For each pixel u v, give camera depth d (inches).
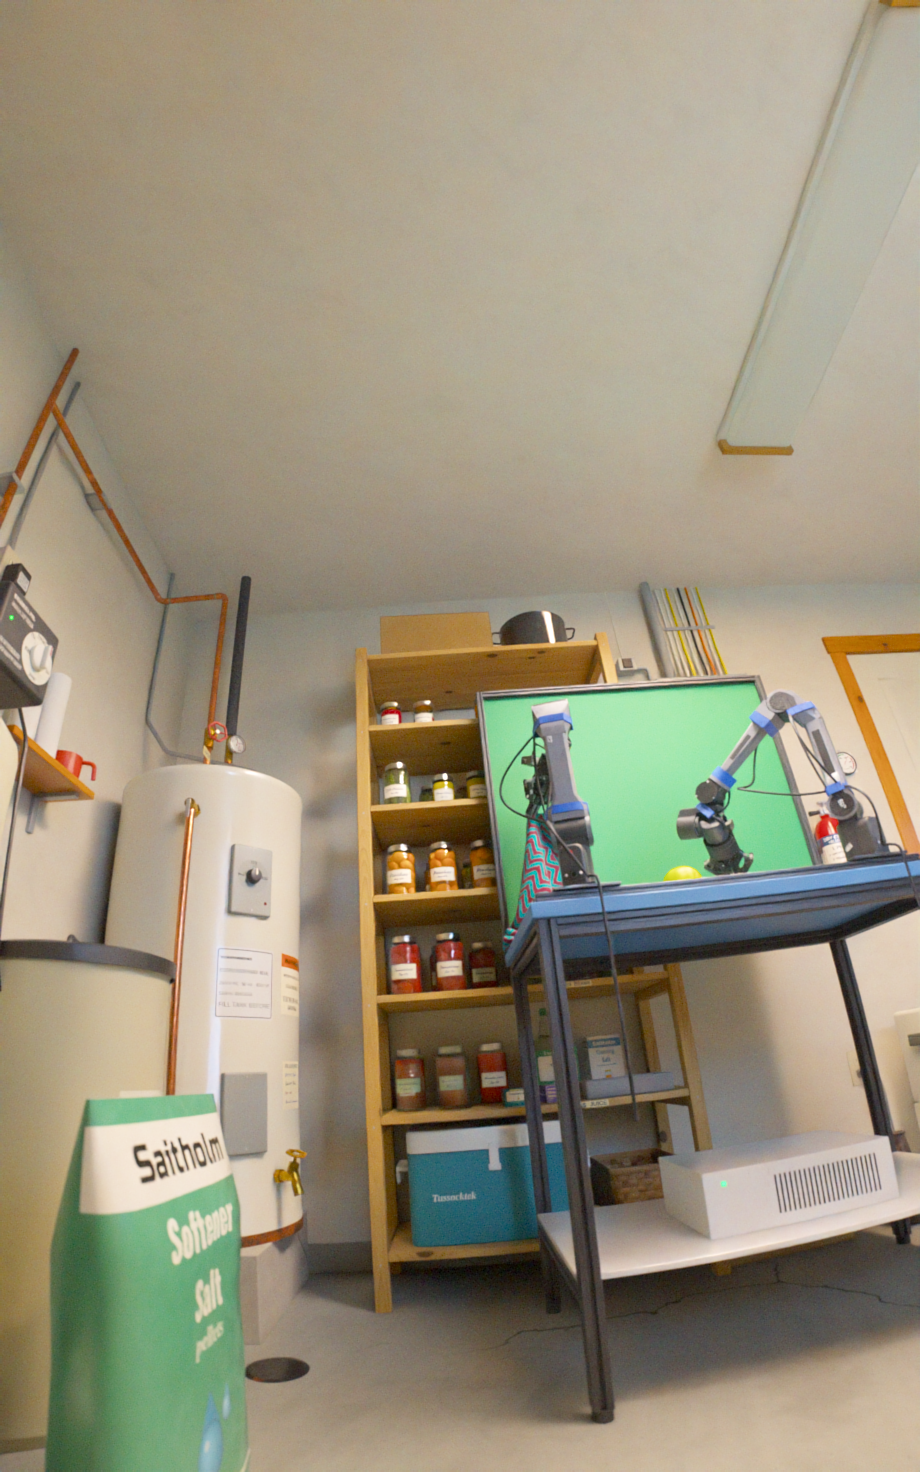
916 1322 35.37
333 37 42.26
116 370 68.25
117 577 80.60
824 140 48.87
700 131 49.71
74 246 55.08
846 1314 39.38
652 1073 68.99
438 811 78.39
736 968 81.75
